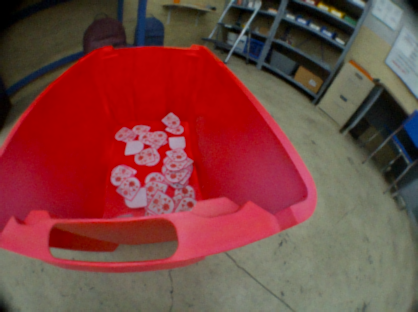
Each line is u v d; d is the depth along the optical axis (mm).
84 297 188
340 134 1182
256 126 197
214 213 125
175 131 595
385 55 619
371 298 261
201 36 1666
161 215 98
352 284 328
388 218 648
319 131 1009
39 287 125
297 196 137
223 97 286
